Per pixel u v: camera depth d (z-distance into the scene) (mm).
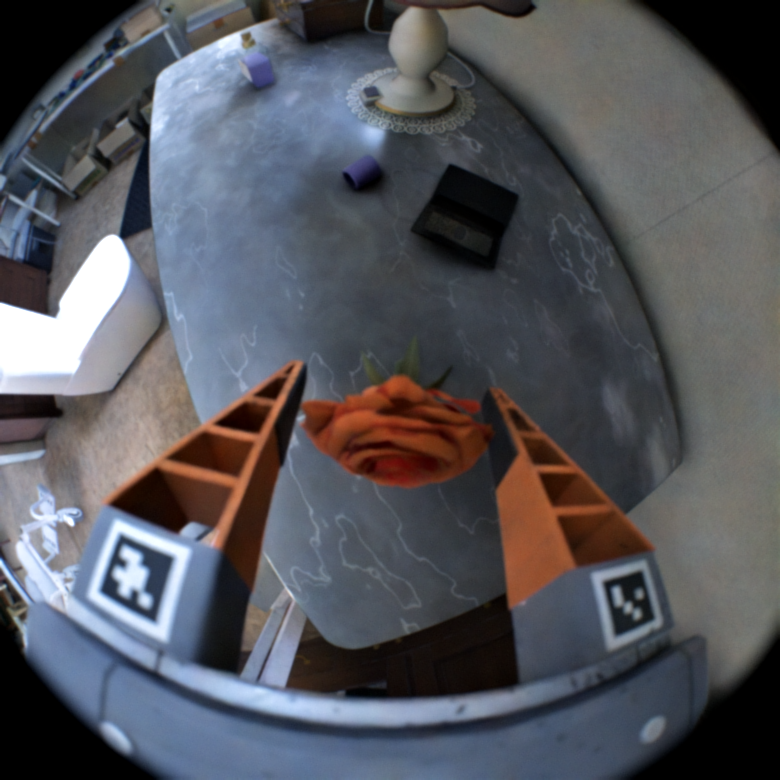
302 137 293
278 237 289
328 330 289
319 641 1008
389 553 285
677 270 240
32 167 528
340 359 288
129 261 762
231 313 285
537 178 304
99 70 375
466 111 302
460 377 292
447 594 286
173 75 289
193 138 288
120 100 914
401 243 294
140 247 1119
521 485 77
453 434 86
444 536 287
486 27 230
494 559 289
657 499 396
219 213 287
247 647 1085
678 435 303
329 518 284
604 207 303
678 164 164
